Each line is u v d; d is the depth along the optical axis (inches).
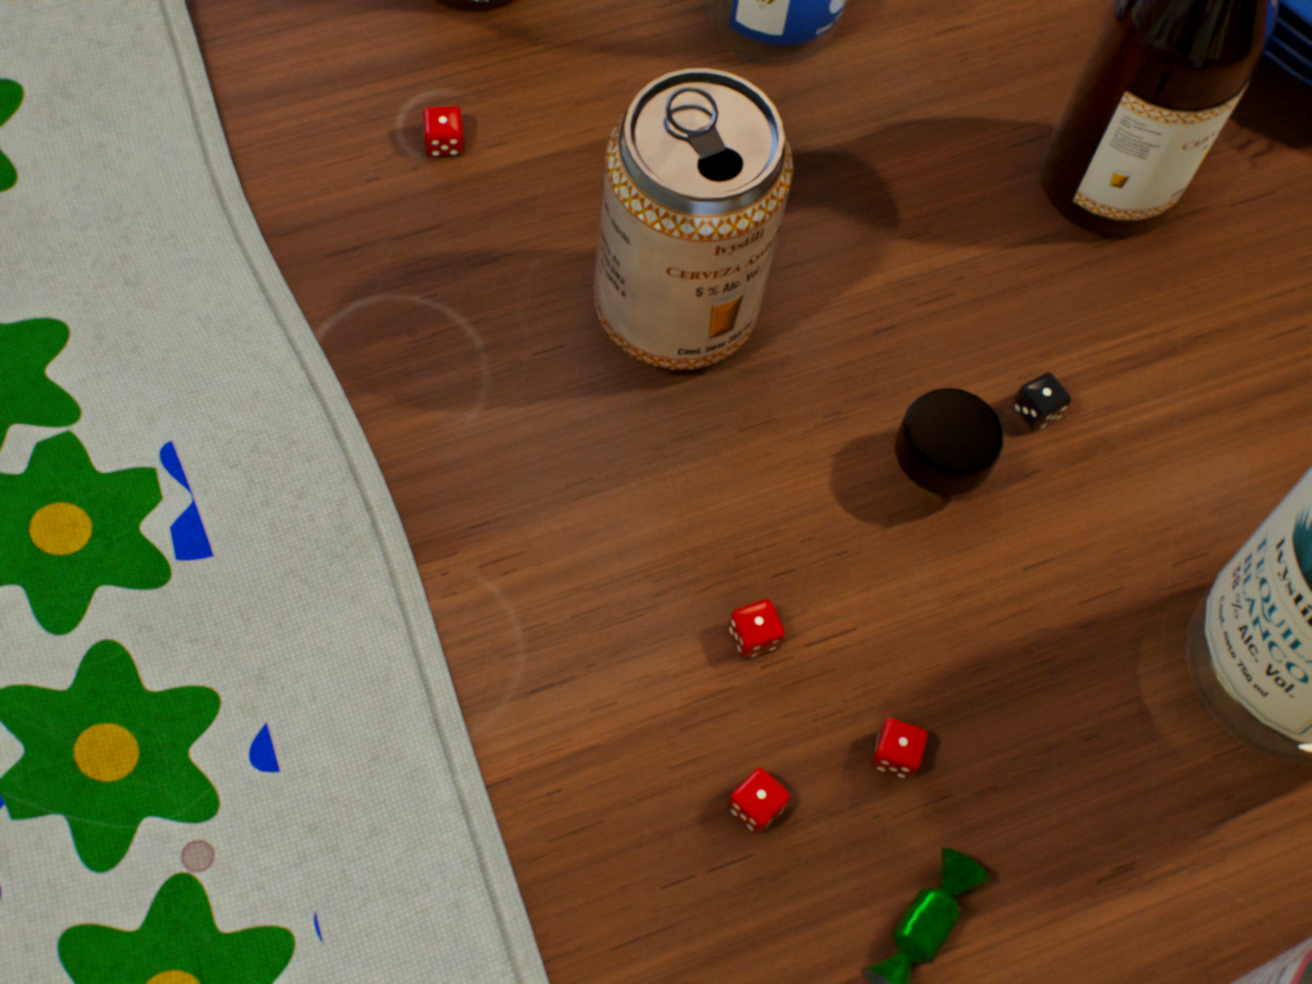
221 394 28.30
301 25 31.66
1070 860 25.99
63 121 30.18
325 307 29.19
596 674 26.74
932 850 25.92
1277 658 24.68
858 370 29.35
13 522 27.13
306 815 25.46
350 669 26.45
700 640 27.09
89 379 28.25
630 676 26.76
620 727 26.40
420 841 25.41
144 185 29.84
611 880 25.41
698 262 25.83
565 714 26.43
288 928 24.76
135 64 30.70
